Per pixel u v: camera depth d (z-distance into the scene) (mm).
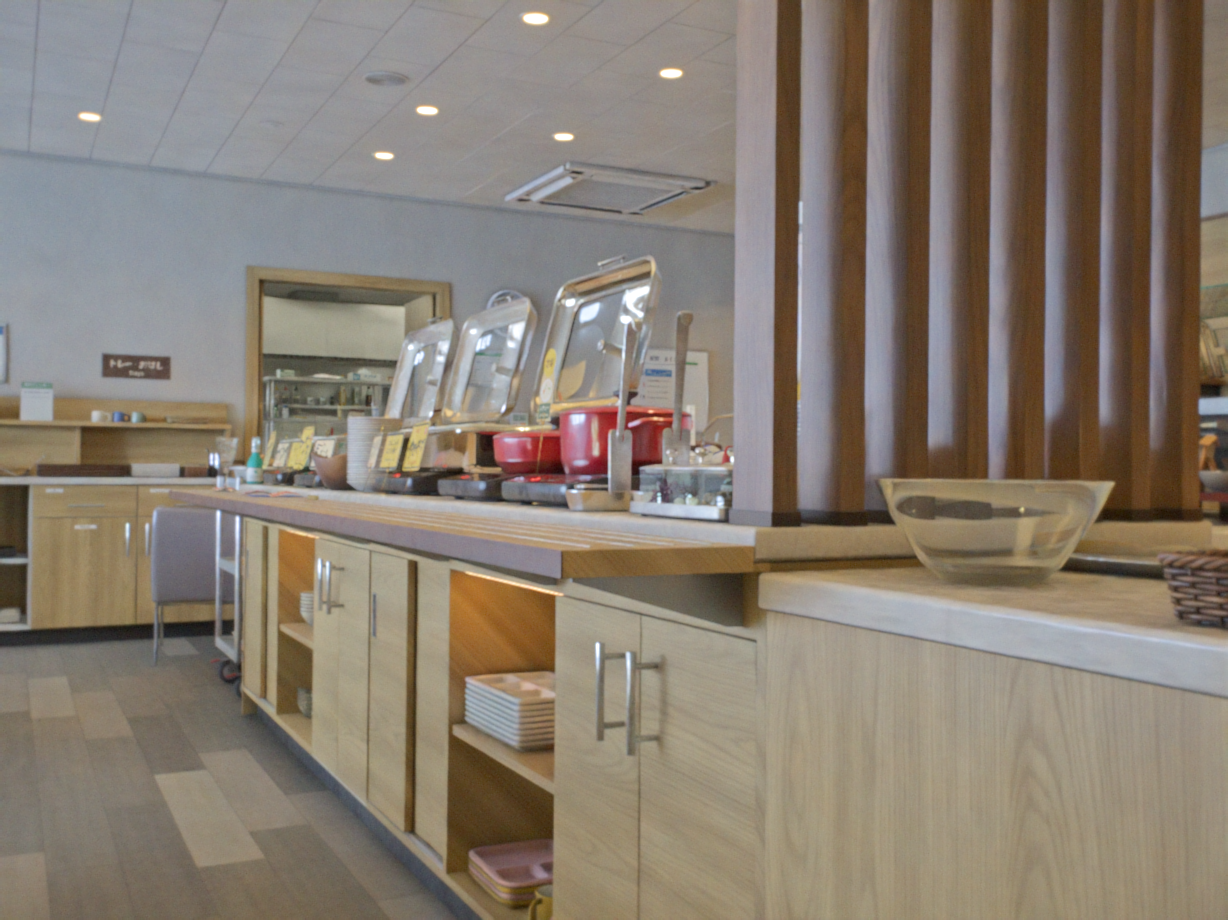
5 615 6103
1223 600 891
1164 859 882
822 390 1464
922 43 1485
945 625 1087
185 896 2572
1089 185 1612
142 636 6361
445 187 7216
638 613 1674
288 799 3321
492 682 2375
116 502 6242
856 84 1440
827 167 1461
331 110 5692
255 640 4204
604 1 4339
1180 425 1695
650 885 1621
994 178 1614
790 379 1397
